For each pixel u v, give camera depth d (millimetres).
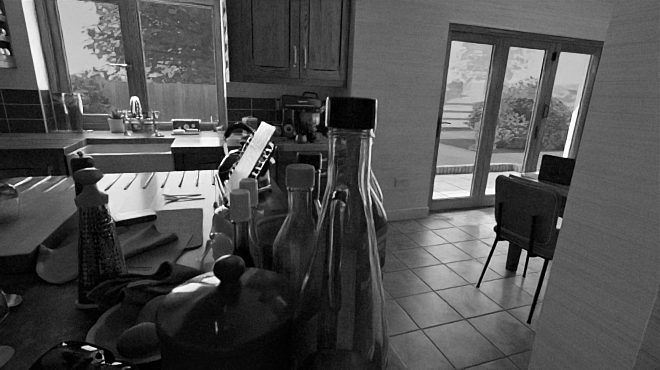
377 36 2739
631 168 803
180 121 2873
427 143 3539
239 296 323
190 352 279
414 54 3224
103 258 613
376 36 2736
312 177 390
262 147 978
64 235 876
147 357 474
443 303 2233
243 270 328
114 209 1097
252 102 2961
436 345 1857
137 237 851
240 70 2545
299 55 2662
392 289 2367
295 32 2605
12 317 587
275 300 332
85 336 549
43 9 2493
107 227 610
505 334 1968
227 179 1176
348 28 2733
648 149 771
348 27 2731
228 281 322
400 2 3046
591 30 3880
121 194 1245
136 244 823
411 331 1960
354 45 2695
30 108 2461
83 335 551
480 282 2424
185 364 286
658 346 760
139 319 511
